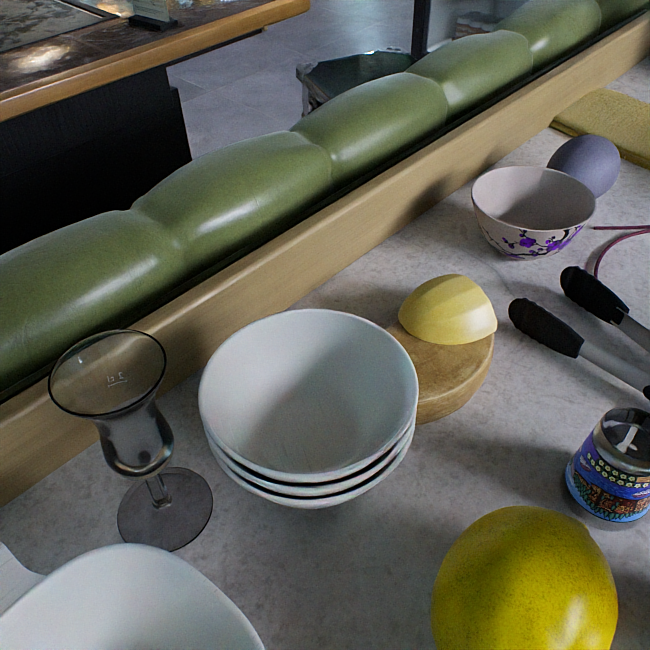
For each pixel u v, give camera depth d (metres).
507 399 0.405
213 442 0.305
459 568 0.265
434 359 0.396
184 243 0.450
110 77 1.113
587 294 0.456
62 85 1.057
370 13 3.552
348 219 0.477
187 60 3.106
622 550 0.328
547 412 0.396
